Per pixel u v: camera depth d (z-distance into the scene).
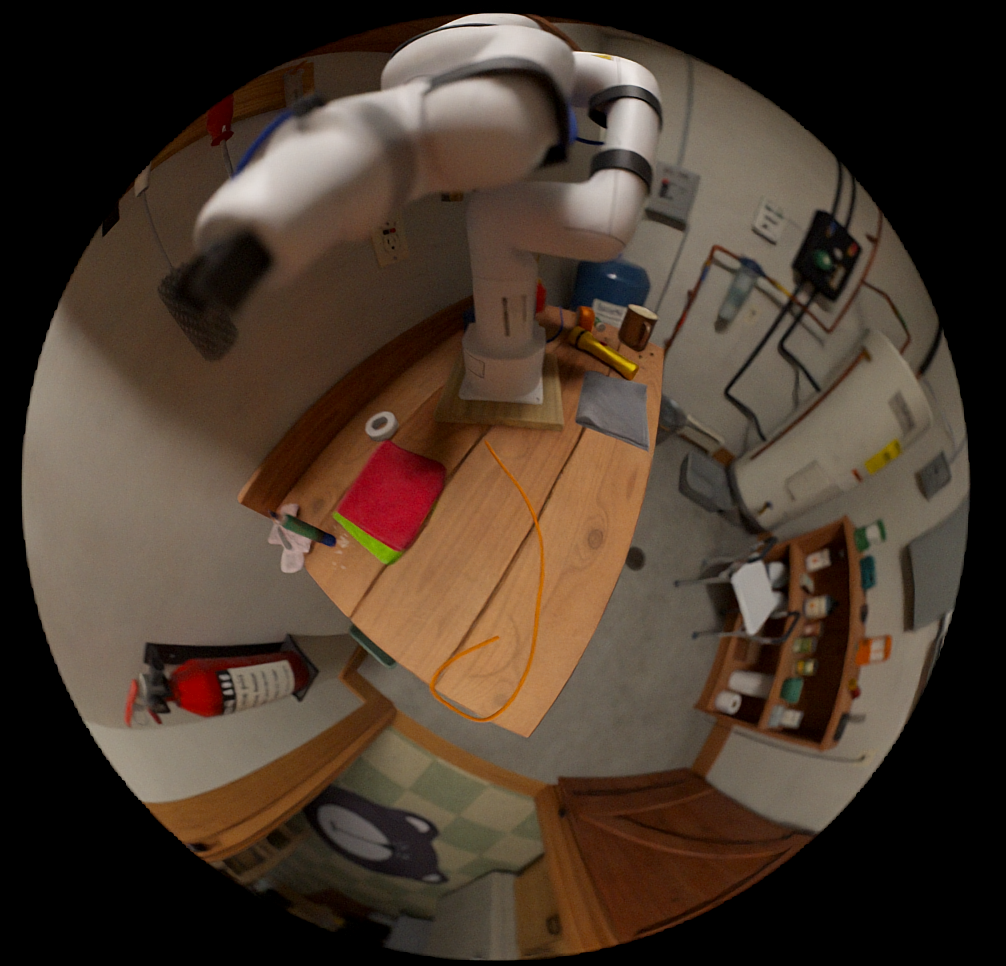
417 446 0.320
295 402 0.253
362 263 0.212
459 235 0.302
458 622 0.219
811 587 0.417
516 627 0.216
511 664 0.198
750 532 1.010
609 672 0.802
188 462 0.129
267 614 0.309
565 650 0.202
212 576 0.185
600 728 0.666
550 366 0.376
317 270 0.168
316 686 0.541
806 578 0.444
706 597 0.911
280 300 0.154
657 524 1.127
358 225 0.054
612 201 0.082
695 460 1.216
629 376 0.375
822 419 0.371
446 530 0.265
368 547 0.247
